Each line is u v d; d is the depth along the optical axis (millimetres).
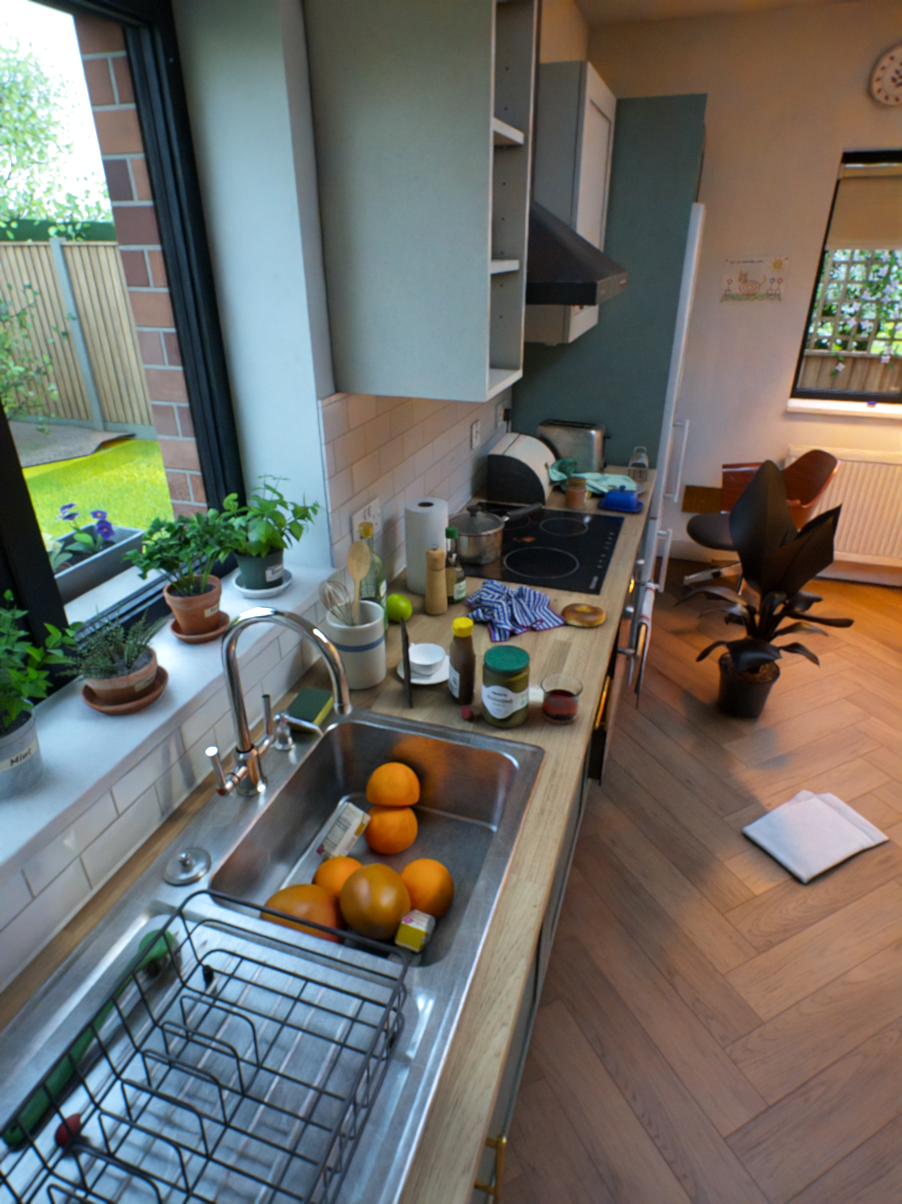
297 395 1396
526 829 1088
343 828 1234
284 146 1193
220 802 1140
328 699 1344
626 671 3121
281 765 1219
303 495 1431
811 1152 1477
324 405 1405
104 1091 736
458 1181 682
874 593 3797
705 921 1977
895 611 3613
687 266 2480
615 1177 1439
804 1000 1771
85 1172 691
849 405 3650
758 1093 1580
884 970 1843
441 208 1228
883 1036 1691
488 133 1154
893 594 3786
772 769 2542
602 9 2994
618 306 2569
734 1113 1543
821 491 3211
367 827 1265
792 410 3649
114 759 984
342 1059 788
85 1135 722
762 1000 1771
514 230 1462
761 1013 1742
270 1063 784
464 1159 698
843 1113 1542
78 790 929
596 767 2063
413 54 1138
